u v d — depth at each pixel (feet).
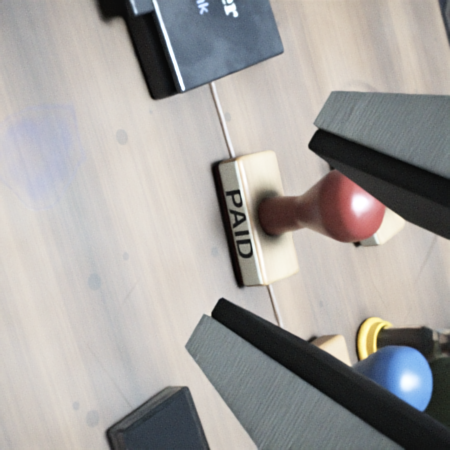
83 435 1.248
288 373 0.257
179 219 1.412
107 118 1.332
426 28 1.973
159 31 1.340
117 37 1.360
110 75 1.343
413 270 1.847
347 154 0.276
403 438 0.231
